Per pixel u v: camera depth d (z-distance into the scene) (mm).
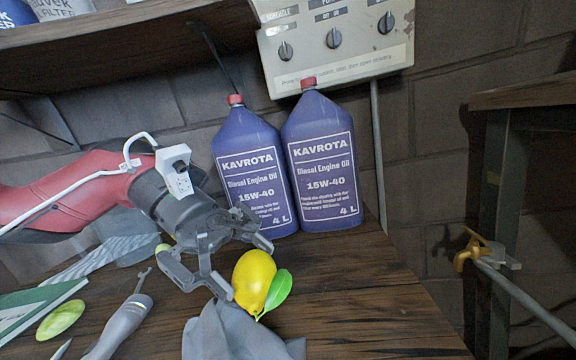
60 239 298
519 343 790
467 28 500
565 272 690
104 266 572
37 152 664
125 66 495
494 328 616
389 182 629
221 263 467
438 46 513
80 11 432
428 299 291
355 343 256
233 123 445
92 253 640
